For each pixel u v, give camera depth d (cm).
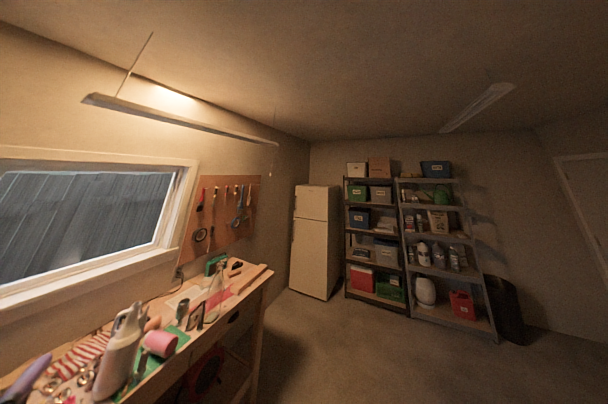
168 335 77.6
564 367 136.4
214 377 106.0
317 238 244.5
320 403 116.2
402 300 204.6
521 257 199.1
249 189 199.2
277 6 67.3
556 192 205.9
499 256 207.2
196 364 104.5
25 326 68.2
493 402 116.0
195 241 132.6
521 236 205.4
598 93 129.2
